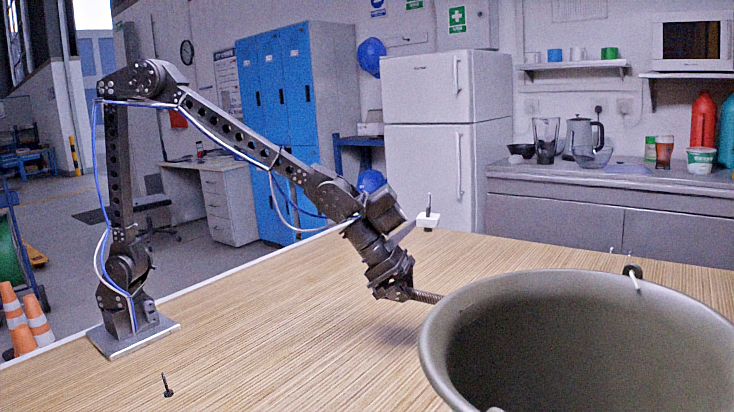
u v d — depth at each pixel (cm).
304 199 324.4
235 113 439.3
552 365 52.3
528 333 51.9
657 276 96.0
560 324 51.4
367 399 65.2
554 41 230.5
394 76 229.4
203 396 67.2
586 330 50.2
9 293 201.9
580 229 192.5
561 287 51.0
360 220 75.3
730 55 148.4
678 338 40.9
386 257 75.6
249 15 391.2
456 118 212.3
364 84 325.1
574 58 213.8
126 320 82.8
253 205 384.0
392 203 73.2
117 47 610.2
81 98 968.9
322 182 74.3
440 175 226.7
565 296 50.8
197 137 505.7
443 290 100.5
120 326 81.8
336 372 72.6
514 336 51.7
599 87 220.1
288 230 338.4
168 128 551.3
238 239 375.0
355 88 324.4
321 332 85.9
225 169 354.8
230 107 442.2
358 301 98.2
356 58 321.2
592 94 224.9
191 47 464.2
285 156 73.8
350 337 83.4
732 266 152.4
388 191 72.9
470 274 108.0
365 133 312.8
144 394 67.6
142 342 82.2
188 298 104.6
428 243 132.5
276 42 302.3
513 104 255.9
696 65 158.3
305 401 65.5
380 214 74.2
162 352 80.6
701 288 87.3
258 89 328.1
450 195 225.8
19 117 1131.2
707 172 164.3
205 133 72.5
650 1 192.9
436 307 45.4
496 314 50.4
